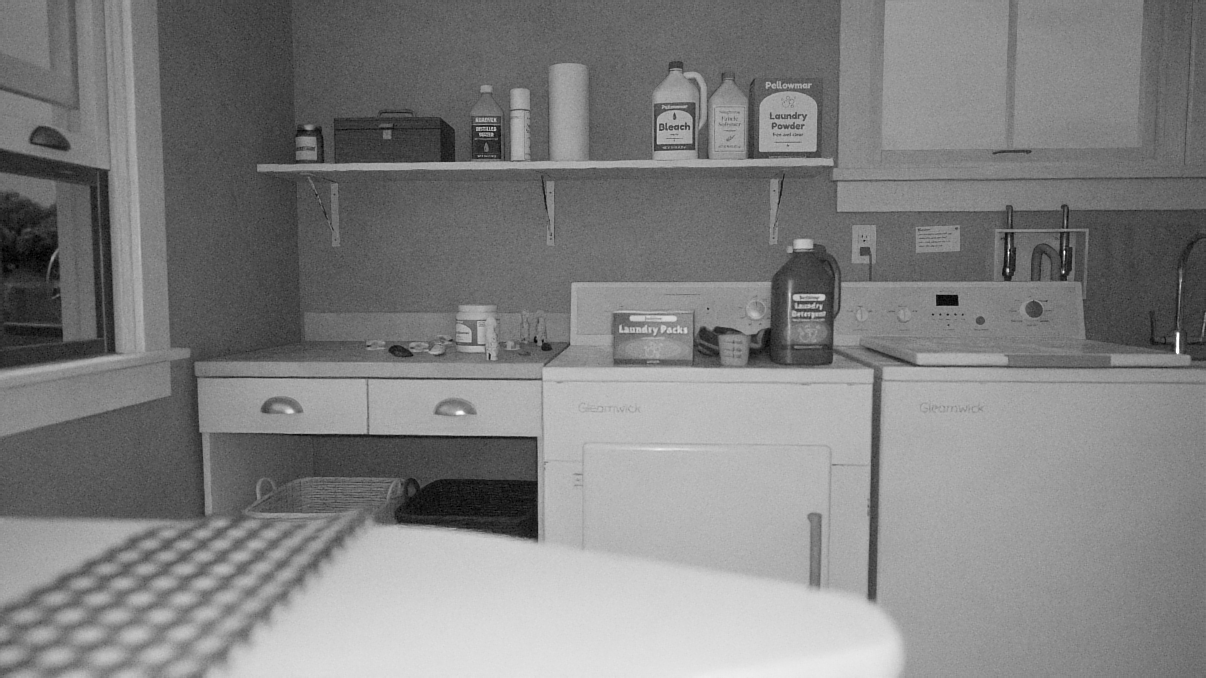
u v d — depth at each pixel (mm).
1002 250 2503
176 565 657
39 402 1517
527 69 2564
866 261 2533
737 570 1752
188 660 477
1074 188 2462
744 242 2559
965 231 2512
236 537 726
